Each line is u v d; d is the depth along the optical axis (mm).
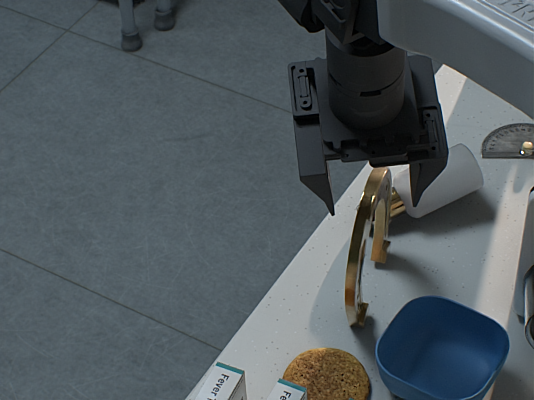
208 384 1045
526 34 734
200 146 2627
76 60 2834
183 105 2717
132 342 2282
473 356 1117
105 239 2457
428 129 995
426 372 1109
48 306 2347
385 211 1163
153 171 2582
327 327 1154
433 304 1122
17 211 2518
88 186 2559
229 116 2687
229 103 2715
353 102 947
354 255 1074
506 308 1162
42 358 2265
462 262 1202
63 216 2504
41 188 2560
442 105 1354
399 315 1106
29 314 2336
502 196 1259
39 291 2373
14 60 2842
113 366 2247
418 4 793
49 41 2884
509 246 1213
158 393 2203
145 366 2244
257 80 2764
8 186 2568
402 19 810
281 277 1198
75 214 2507
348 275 1082
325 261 1209
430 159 984
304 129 1011
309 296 1180
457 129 1328
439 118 999
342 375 1107
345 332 1150
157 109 2711
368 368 1121
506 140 1313
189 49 2845
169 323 2309
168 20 2882
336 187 2530
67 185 2563
